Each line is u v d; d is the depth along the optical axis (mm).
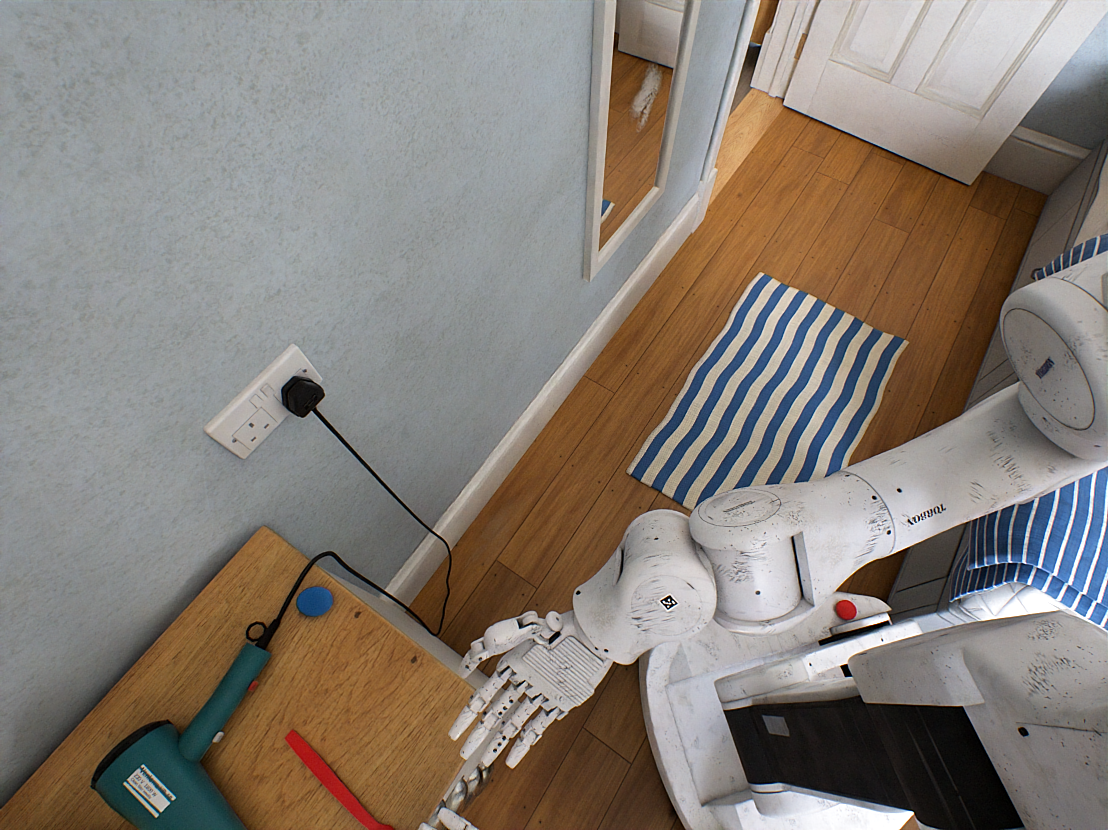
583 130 1076
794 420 1809
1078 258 1360
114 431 565
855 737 650
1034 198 2248
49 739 701
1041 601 1016
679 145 1599
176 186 497
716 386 1867
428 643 1099
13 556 541
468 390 1229
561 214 1179
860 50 2168
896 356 1914
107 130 433
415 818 647
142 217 486
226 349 630
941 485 464
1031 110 2098
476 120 795
